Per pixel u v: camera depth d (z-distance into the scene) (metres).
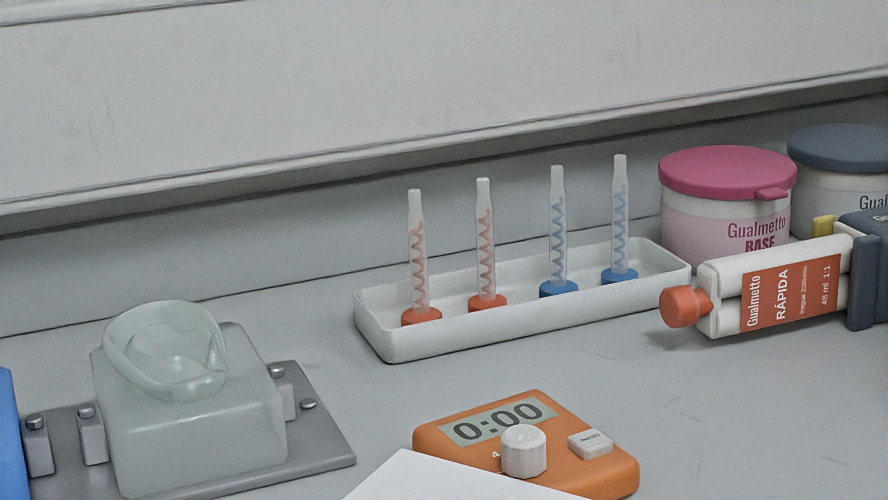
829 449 0.560
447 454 0.538
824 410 0.592
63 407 0.619
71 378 0.661
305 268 0.766
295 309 0.732
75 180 0.661
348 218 0.766
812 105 0.873
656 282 0.700
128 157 0.667
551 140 0.816
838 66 0.819
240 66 0.673
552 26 0.733
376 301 0.706
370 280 0.768
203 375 0.548
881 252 0.659
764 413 0.592
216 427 0.592
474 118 0.734
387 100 0.710
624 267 0.720
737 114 0.863
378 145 0.718
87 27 0.637
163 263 0.732
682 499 0.528
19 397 0.644
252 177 0.749
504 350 0.669
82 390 0.648
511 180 0.799
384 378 0.645
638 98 0.771
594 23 0.742
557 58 0.741
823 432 0.574
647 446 0.569
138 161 0.670
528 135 0.808
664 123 0.843
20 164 0.647
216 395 0.552
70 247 0.708
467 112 0.731
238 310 0.735
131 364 0.550
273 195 0.744
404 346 0.653
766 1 0.782
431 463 0.460
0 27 0.622
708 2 0.766
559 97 0.750
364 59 0.697
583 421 0.560
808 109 0.867
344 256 0.773
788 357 0.645
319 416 0.598
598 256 0.751
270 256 0.755
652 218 0.847
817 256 0.658
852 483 0.533
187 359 0.553
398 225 0.780
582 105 0.758
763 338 0.668
